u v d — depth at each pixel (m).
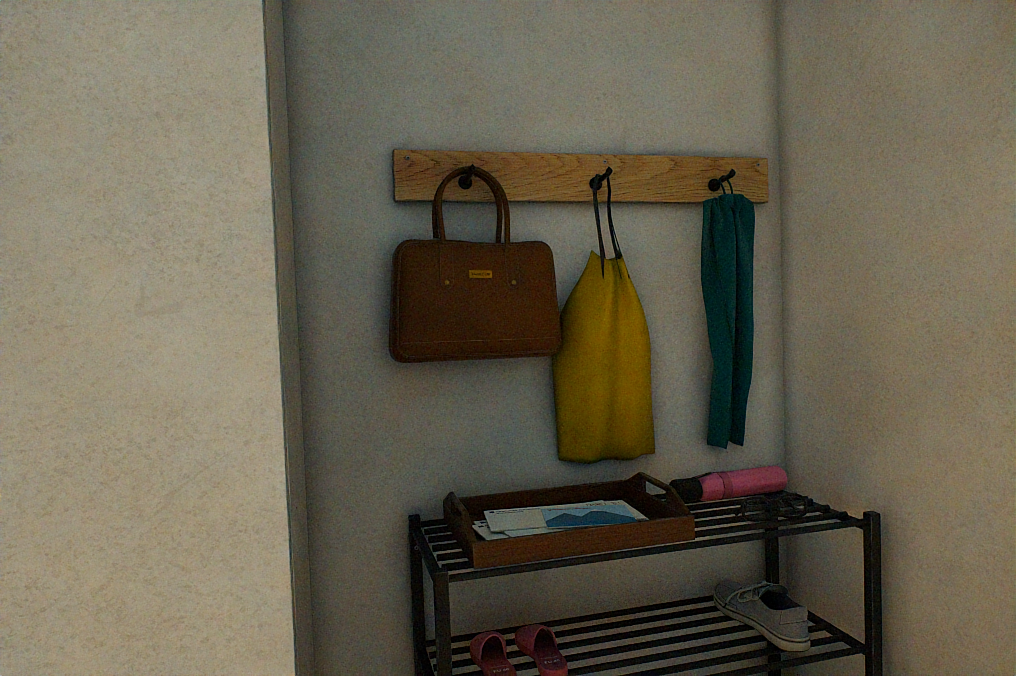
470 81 1.309
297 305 1.241
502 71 1.324
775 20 1.473
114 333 0.627
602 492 1.355
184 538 0.647
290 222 1.108
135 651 0.639
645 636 1.440
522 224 1.344
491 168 1.304
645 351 1.284
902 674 1.228
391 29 1.268
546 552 1.067
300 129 1.233
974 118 1.047
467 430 1.328
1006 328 1.013
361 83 1.257
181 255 0.639
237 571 0.660
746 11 1.455
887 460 1.238
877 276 1.241
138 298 0.631
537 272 1.241
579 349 1.278
